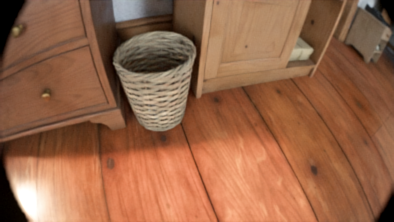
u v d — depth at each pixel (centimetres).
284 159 55.6
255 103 70.5
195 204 45.0
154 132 58.3
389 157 56.1
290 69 75.5
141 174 48.8
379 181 48.1
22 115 36.5
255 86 76.8
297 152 57.6
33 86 33.0
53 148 48.5
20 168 39.5
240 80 72.5
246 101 70.6
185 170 51.2
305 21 77.7
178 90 46.7
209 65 59.0
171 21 83.0
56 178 42.2
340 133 64.3
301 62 79.3
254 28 53.1
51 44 28.8
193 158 55.2
